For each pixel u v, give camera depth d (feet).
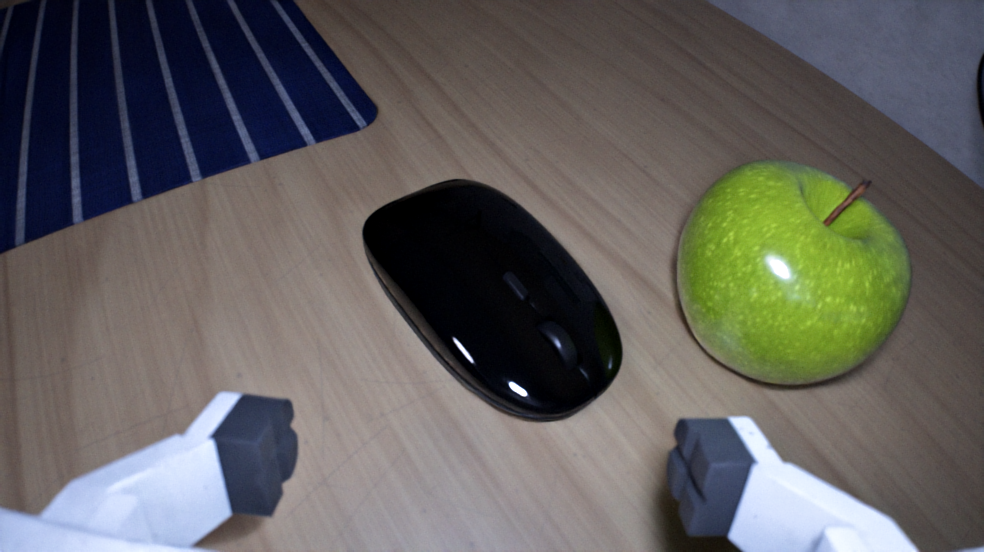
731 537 0.305
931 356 0.660
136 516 0.219
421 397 0.549
